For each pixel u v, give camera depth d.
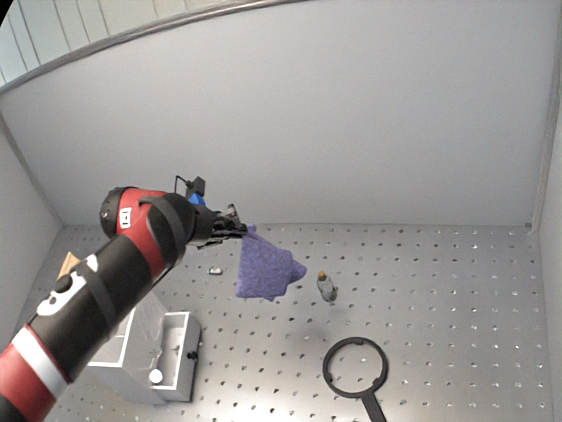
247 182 1.194
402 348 1.073
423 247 1.267
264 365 1.031
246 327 1.097
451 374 1.032
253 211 1.285
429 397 0.995
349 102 1.002
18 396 0.259
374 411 0.956
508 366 1.044
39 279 1.162
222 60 0.892
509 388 1.009
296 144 1.095
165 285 1.172
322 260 1.237
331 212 1.286
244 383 0.997
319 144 1.096
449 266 1.226
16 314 1.032
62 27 0.935
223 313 1.120
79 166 1.109
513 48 0.893
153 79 0.906
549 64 0.918
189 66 0.892
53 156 1.061
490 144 1.093
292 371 1.025
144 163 1.121
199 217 0.703
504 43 0.884
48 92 0.866
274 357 1.046
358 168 1.158
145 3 0.948
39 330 0.309
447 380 1.022
